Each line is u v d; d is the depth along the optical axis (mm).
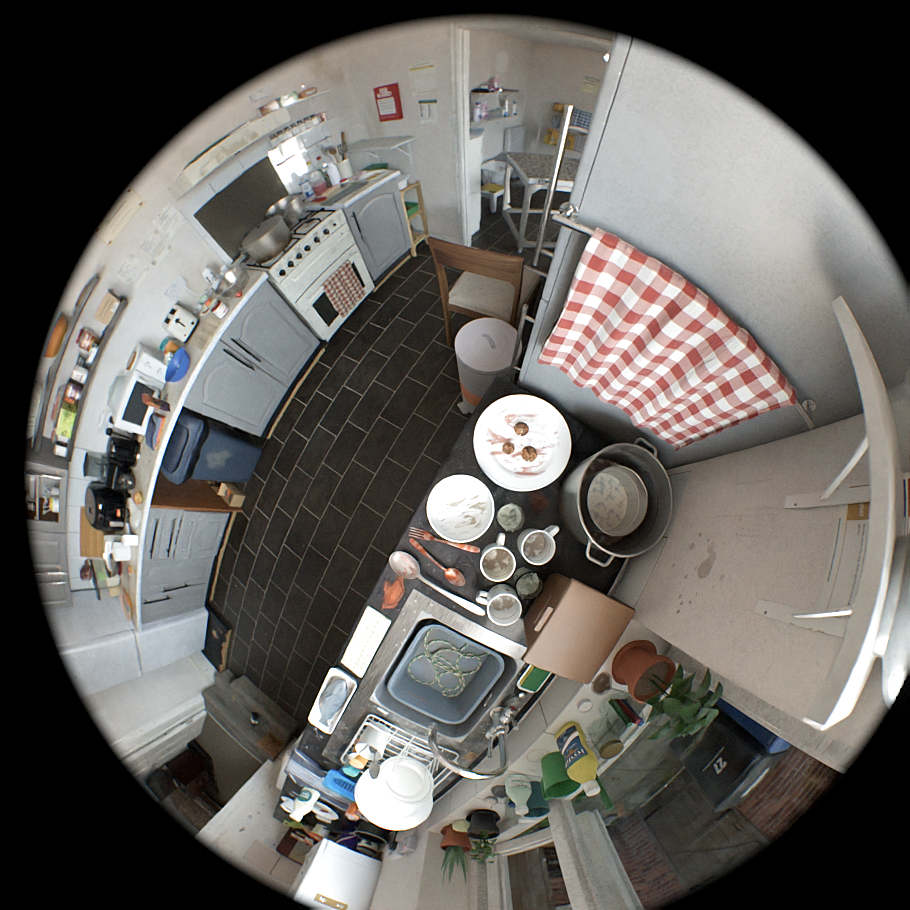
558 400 748
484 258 866
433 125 704
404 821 352
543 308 449
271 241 733
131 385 488
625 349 377
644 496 620
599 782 310
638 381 420
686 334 269
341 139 683
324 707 574
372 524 1581
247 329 964
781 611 195
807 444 246
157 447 686
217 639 1343
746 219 102
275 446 1622
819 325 121
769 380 218
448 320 1483
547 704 587
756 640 215
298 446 1628
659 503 611
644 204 171
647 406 455
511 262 856
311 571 1525
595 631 488
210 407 969
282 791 476
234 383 1068
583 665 477
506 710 585
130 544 558
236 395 1122
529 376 712
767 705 181
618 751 383
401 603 670
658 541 548
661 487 600
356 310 1776
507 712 578
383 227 1318
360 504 1594
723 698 293
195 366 749
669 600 454
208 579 1308
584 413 732
